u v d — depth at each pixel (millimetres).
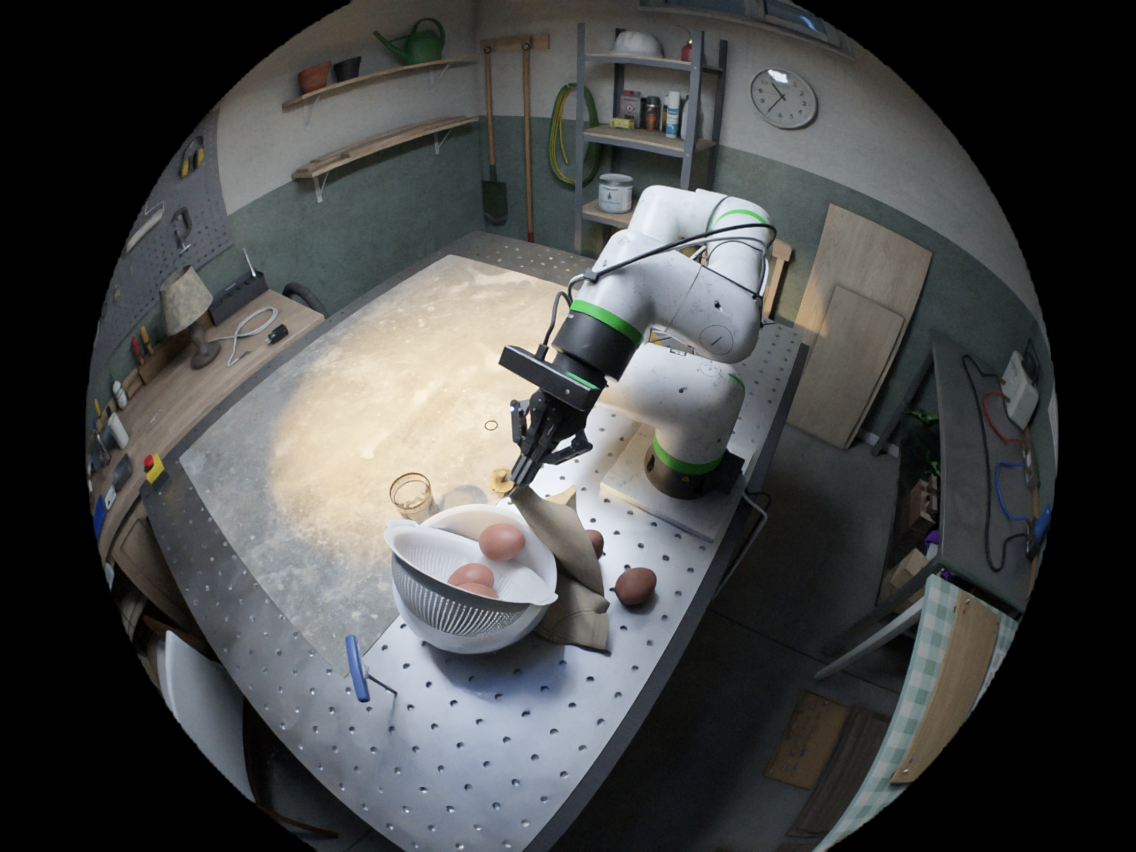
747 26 1153
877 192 1387
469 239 1667
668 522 838
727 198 819
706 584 755
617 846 1005
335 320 1302
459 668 649
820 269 1752
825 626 1521
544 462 588
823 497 1943
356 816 994
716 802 1098
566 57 1697
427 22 1466
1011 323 1216
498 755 556
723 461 824
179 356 1264
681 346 1199
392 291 1401
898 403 1929
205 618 648
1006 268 1079
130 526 872
